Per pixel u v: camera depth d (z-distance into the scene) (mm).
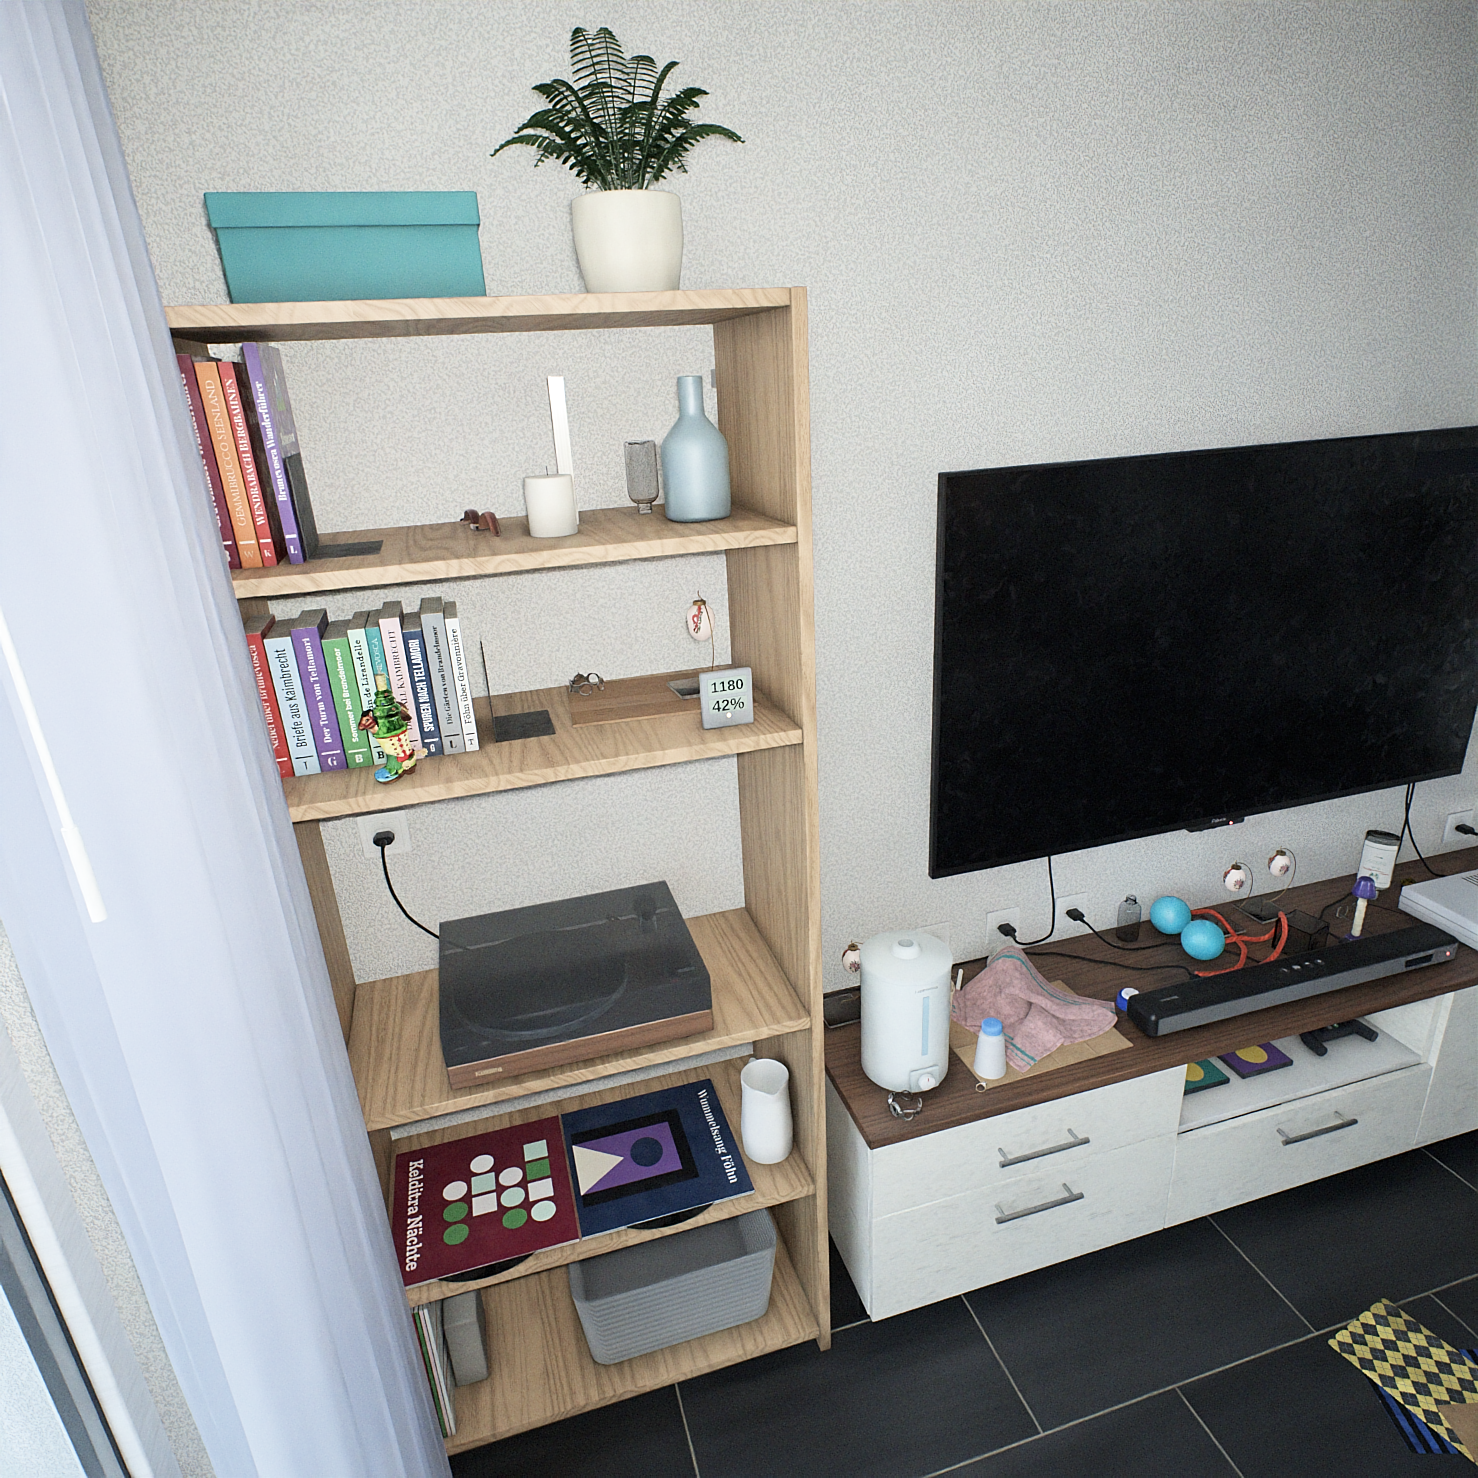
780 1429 1771
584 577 1680
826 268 1622
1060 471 1790
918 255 1658
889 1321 1959
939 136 1603
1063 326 1776
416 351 1490
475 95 1401
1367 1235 2092
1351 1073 2108
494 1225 1698
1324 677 2148
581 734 1462
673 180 1512
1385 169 1856
